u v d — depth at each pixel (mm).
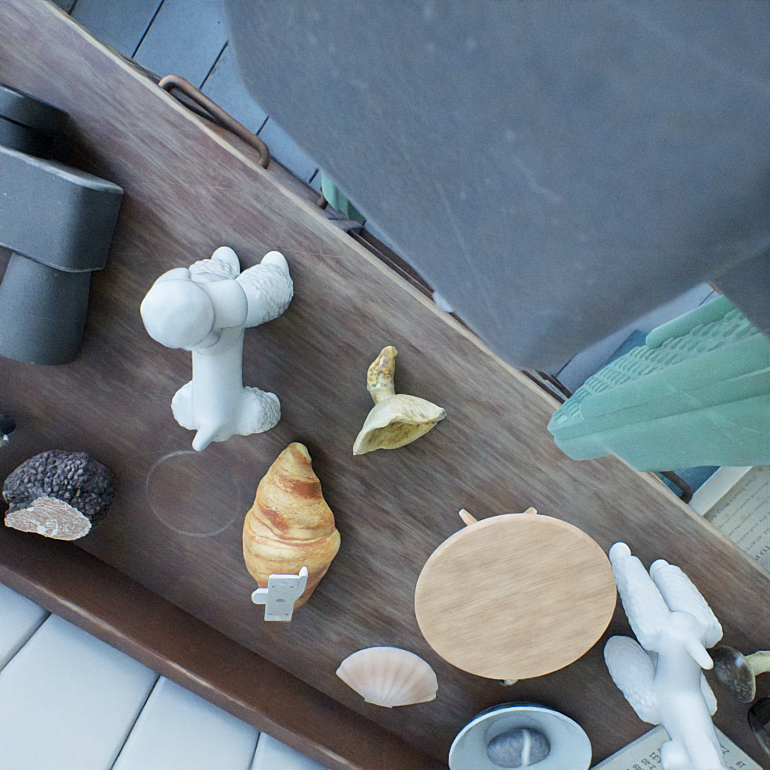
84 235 267
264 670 388
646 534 357
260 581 342
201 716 359
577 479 344
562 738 401
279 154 1096
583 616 299
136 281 309
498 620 301
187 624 376
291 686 392
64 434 342
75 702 314
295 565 322
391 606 380
